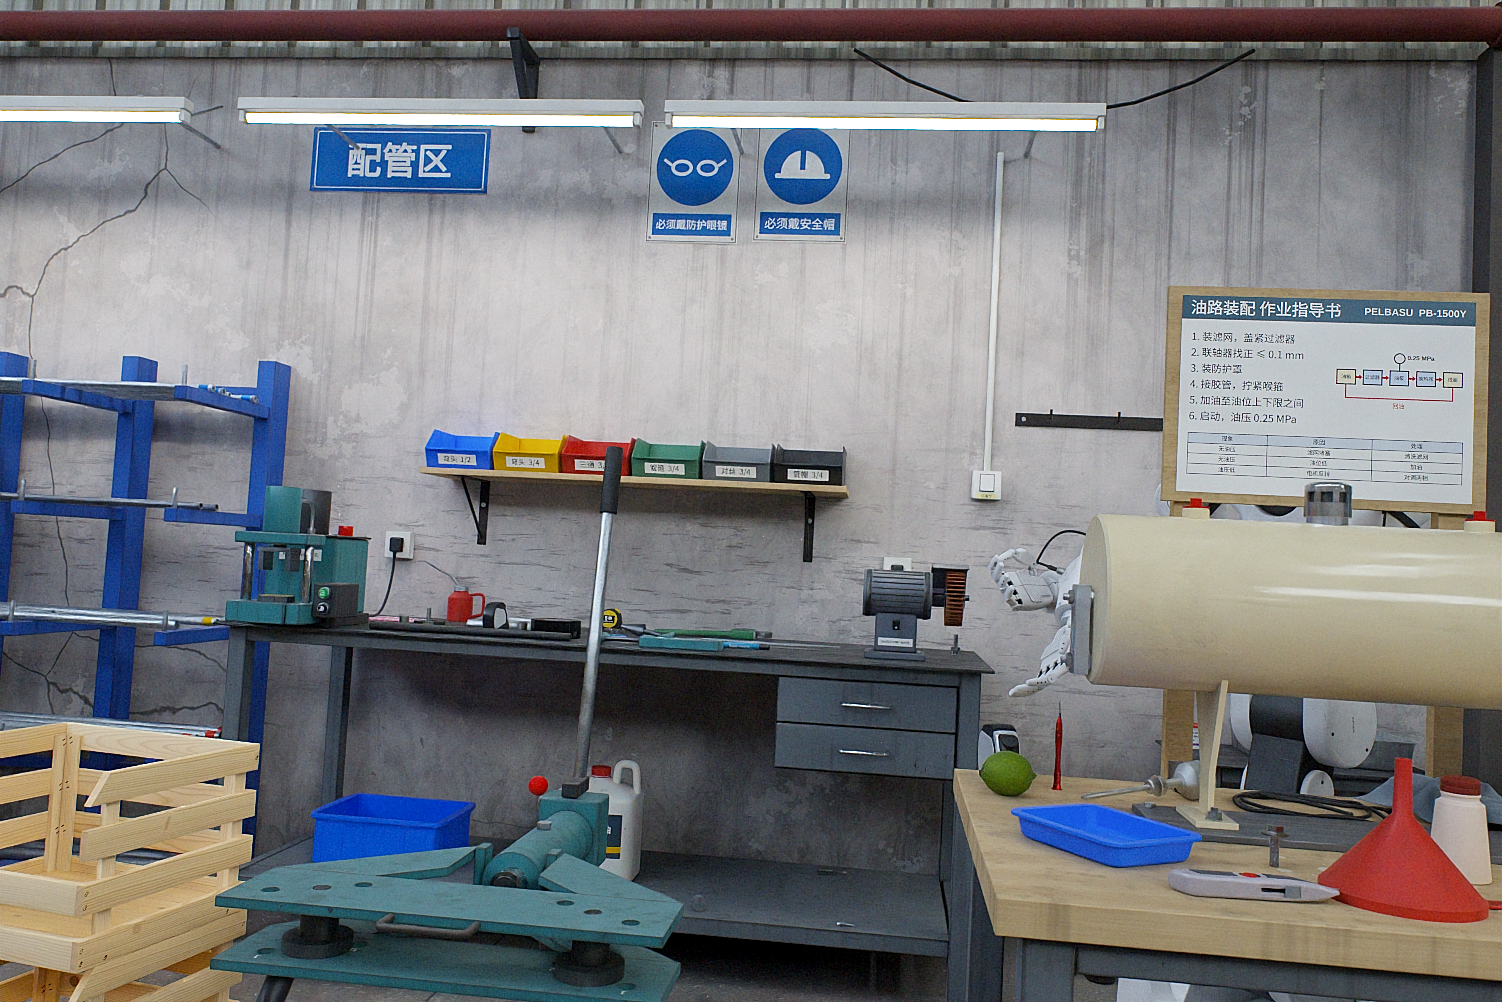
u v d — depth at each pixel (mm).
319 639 3083
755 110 3280
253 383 3880
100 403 3632
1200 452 1750
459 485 3777
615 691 3677
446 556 3767
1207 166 3563
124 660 3790
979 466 3588
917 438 3615
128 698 3819
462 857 1542
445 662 3747
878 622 3056
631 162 3775
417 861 1510
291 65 3933
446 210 3838
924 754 2884
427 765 3733
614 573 3700
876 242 3667
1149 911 1076
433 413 3802
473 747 3719
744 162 3732
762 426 3674
